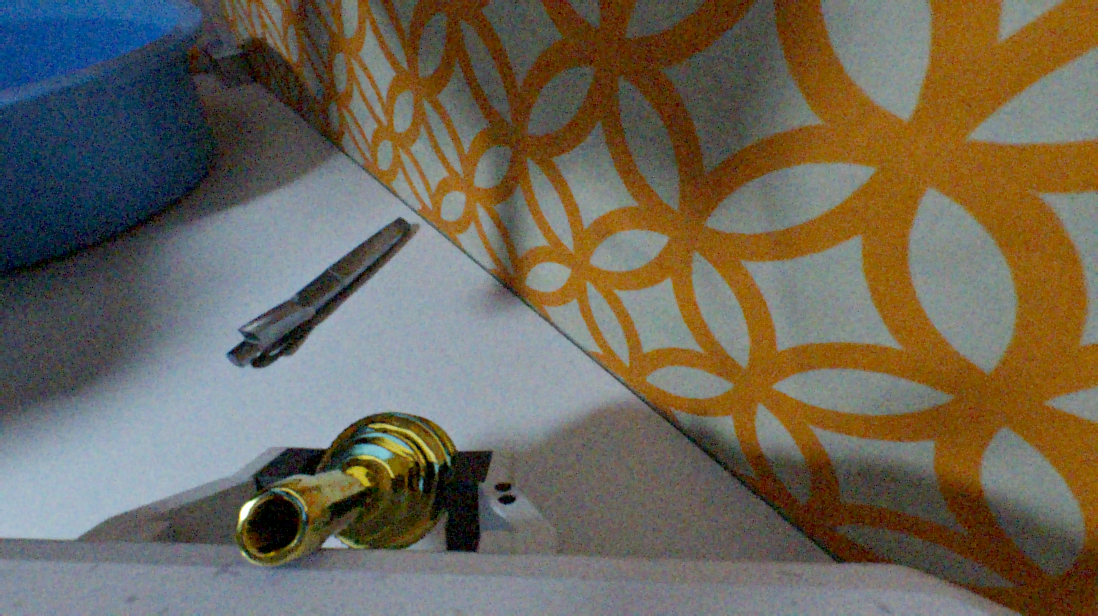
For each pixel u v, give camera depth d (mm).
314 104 429
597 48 155
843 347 139
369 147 372
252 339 246
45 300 286
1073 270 93
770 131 125
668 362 209
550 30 167
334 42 323
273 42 433
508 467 100
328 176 400
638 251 188
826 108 112
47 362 252
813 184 123
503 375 251
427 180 316
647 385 231
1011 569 133
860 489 161
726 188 144
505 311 286
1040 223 93
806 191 125
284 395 239
